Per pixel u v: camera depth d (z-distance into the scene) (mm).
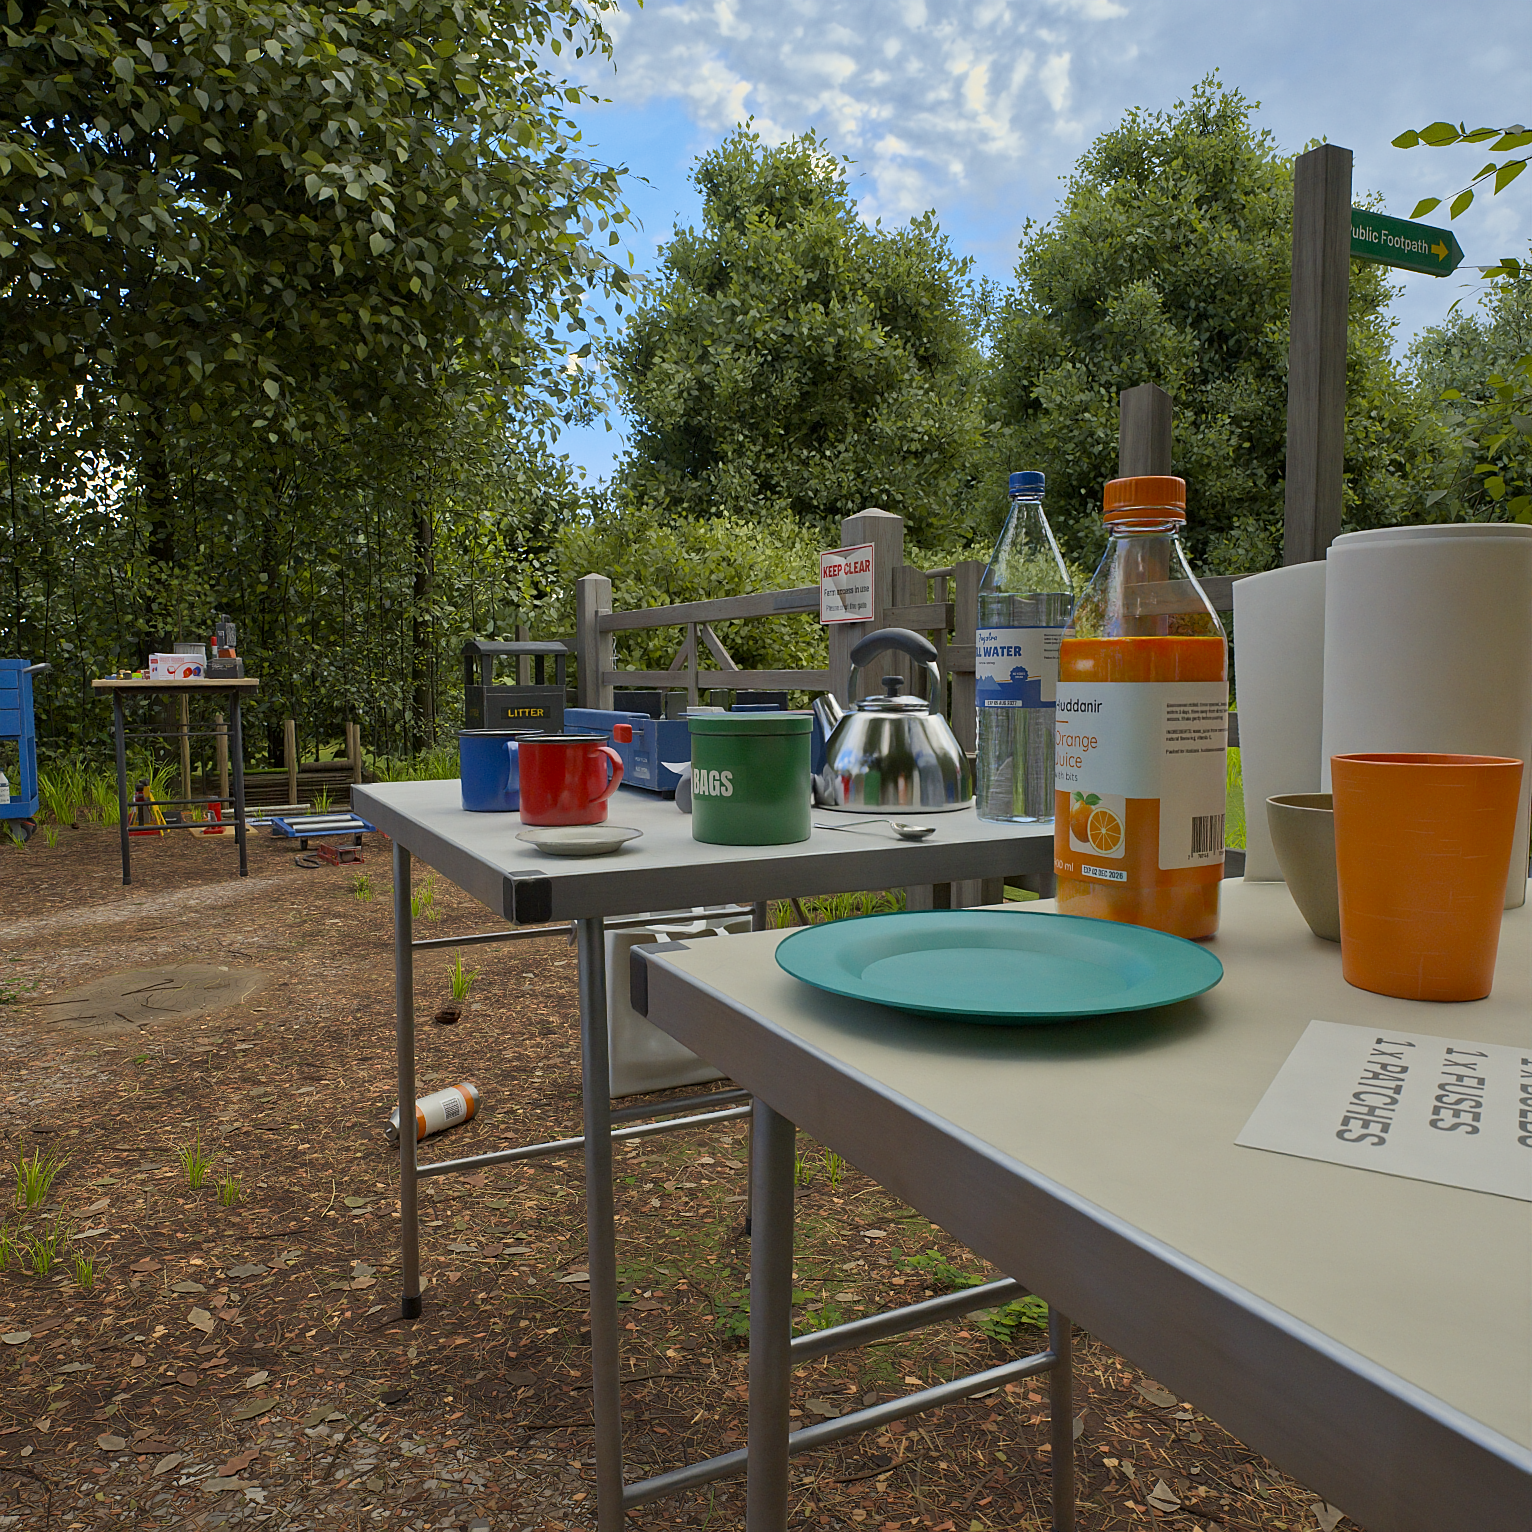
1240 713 804
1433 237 3287
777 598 5243
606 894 862
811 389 16455
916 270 16353
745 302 16078
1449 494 18336
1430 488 18575
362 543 9026
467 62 6487
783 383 15931
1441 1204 317
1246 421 18894
